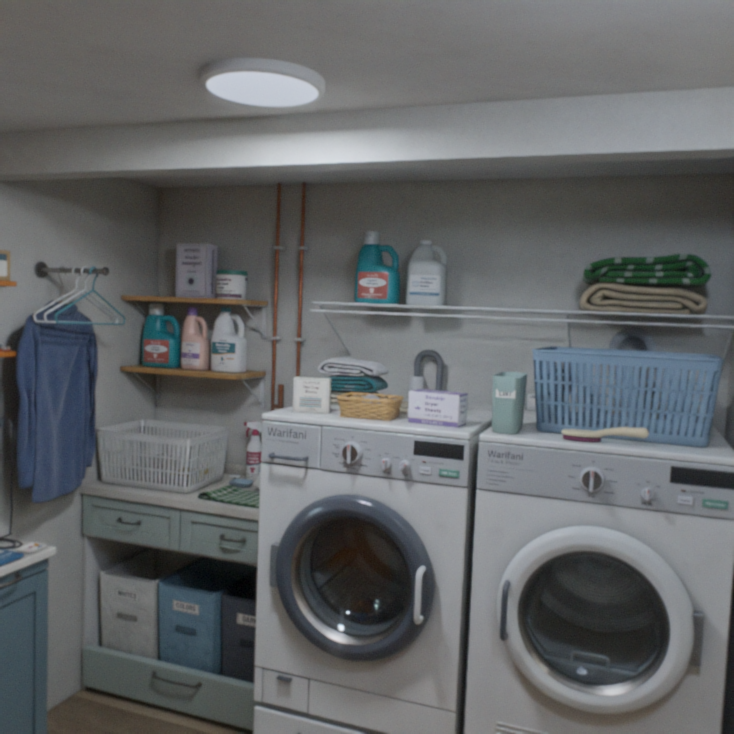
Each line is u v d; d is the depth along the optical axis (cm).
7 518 273.4
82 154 233.4
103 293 315.1
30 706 241.3
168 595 303.7
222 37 150.4
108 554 325.7
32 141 240.2
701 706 195.0
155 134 223.5
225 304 338.1
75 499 306.8
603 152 178.9
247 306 334.2
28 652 239.0
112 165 229.6
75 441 291.2
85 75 179.3
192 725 293.0
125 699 310.2
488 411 264.2
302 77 166.9
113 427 321.7
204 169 221.5
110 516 305.2
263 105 189.9
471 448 216.6
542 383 232.9
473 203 295.7
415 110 194.8
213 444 314.2
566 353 214.3
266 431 235.8
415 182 303.6
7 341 268.3
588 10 130.3
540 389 219.0
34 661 241.3
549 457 205.0
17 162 242.8
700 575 193.4
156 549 353.0
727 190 263.5
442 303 280.5
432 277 278.5
